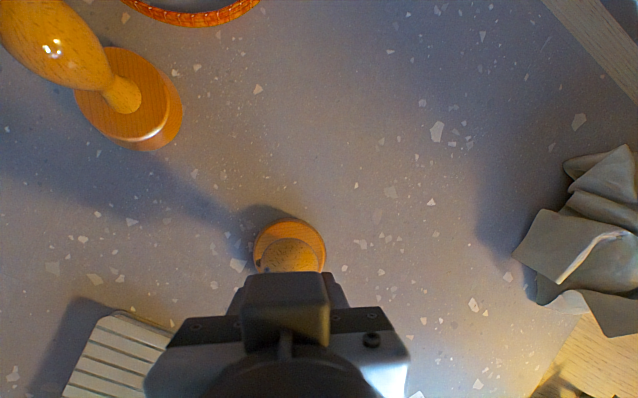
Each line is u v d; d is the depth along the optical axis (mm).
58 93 179
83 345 210
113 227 199
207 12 178
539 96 244
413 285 254
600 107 257
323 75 207
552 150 256
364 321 103
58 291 200
